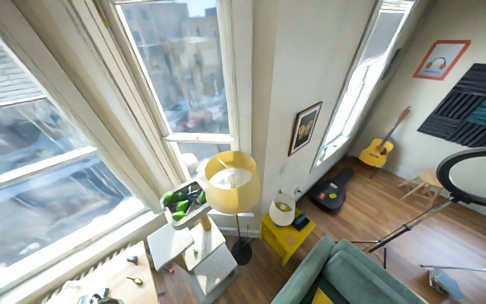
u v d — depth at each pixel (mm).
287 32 635
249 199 823
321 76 995
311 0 633
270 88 745
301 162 1622
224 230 1962
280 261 1786
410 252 1804
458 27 1667
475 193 2096
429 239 1902
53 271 1257
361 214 2182
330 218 2155
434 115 2052
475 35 1614
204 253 1274
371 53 1405
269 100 785
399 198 2353
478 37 1606
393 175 2705
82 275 1321
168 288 1638
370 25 1040
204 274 1378
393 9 1248
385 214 2168
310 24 698
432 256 1765
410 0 1325
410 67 2054
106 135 996
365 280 1034
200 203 997
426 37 1853
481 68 1655
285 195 1396
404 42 1885
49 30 676
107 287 1096
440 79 1908
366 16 984
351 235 1973
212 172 1019
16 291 1167
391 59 1884
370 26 1047
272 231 1501
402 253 1800
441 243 1863
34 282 1205
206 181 802
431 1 1724
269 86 739
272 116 865
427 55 1905
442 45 1792
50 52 705
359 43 1102
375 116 2587
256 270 1729
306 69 851
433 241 1883
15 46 641
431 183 2015
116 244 1479
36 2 615
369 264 1124
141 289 1080
